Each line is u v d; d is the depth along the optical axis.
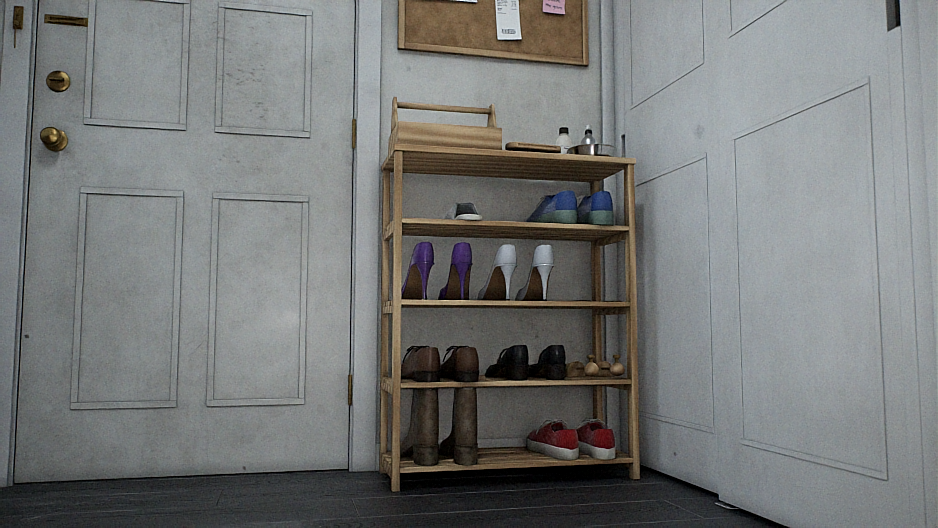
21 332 2.051
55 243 2.083
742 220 1.730
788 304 1.565
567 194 2.129
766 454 1.625
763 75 1.665
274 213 2.231
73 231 2.096
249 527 1.592
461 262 2.046
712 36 1.870
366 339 2.247
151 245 2.142
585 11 2.507
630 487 1.999
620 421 2.411
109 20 2.166
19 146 2.066
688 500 1.848
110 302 2.104
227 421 2.151
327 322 2.241
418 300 2.001
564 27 2.490
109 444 2.073
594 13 2.534
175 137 2.182
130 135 2.153
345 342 2.248
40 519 1.657
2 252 2.034
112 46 2.162
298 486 2.007
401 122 2.066
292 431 2.191
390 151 2.087
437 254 2.335
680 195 2.073
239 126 2.228
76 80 2.131
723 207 1.806
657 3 2.227
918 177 1.249
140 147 2.157
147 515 1.693
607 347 2.431
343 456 2.219
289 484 2.032
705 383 1.929
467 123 2.394
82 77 2.136
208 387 2.141
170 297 2.142
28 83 2.087
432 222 2.028
